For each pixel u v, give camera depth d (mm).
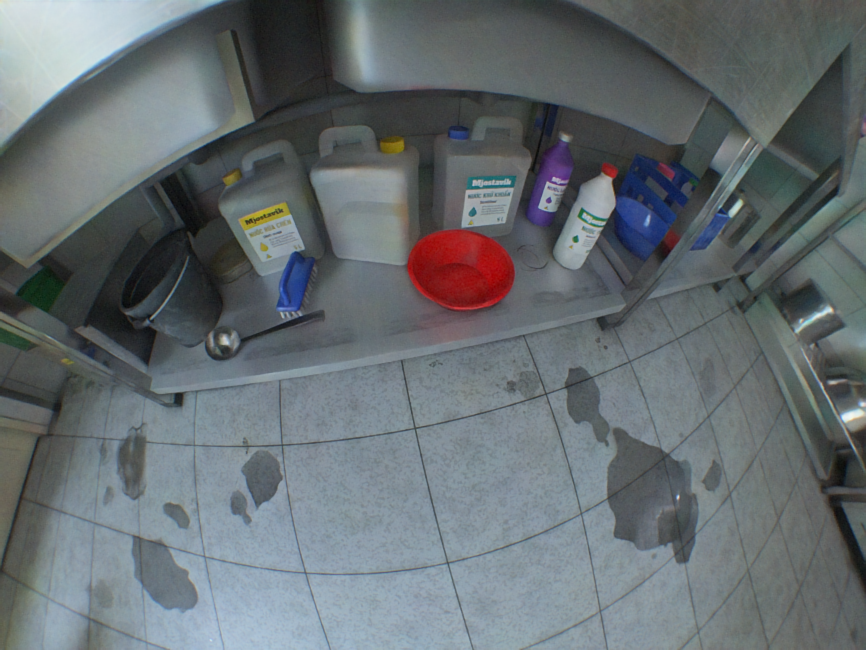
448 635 258
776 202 505
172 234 367
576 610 263
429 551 374
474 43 132
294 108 390
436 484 450
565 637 226
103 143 76
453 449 488
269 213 418
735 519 275
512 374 572
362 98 419
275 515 385
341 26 107
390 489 442
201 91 100
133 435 398
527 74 160
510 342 615
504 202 523
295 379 553
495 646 235
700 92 131
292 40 178
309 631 237
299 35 198
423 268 522
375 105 591
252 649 177
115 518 245
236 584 267
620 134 729
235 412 497
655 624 188
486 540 385
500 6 99
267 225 438
